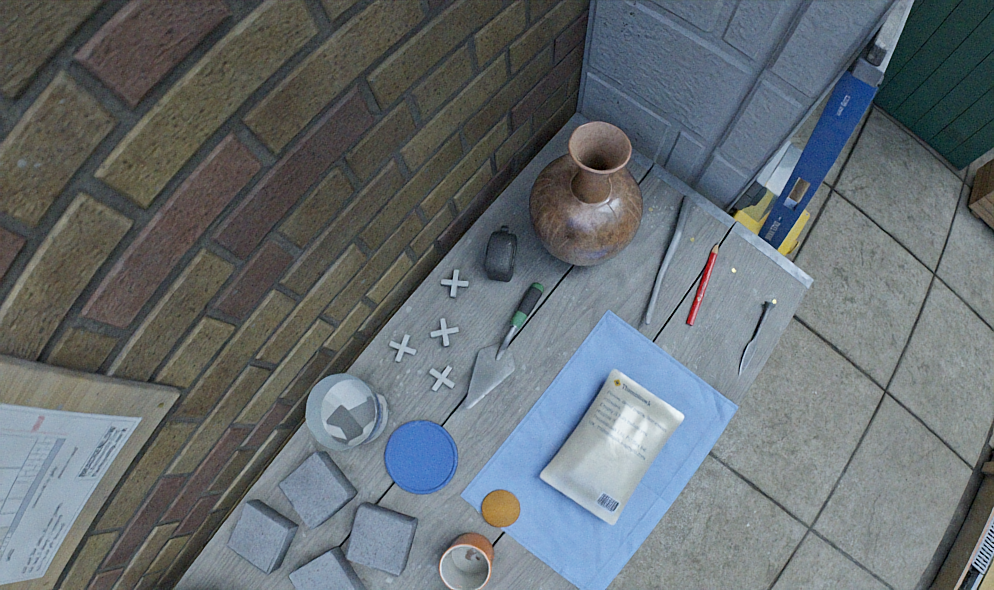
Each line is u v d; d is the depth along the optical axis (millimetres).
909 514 1435
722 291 877
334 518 774
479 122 733
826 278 1707
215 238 422
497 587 740
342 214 587
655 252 901
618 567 742
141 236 344
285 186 465
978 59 1377
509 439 811
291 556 753
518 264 899
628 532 761
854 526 1442
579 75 938
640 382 833
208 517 755
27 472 315
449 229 905
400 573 709
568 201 733
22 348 278
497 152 862
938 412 1540
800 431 1550
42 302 280
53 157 237
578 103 1028
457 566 745
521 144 928
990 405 1531
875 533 1428
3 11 153
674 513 1490
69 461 365
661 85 802
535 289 861
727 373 834
